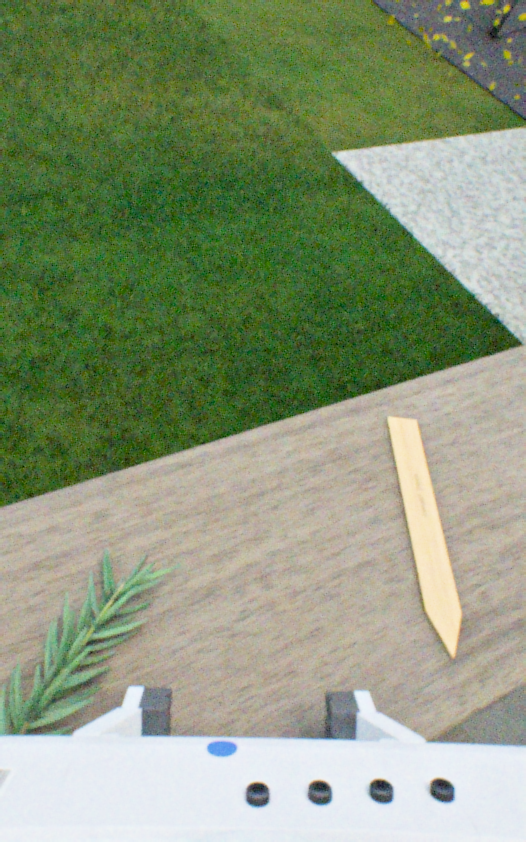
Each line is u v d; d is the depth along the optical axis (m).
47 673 0.254
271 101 3.104
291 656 0.283
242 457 0.343
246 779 0.179
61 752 0.188
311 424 0.366
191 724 0.259
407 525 0.335
